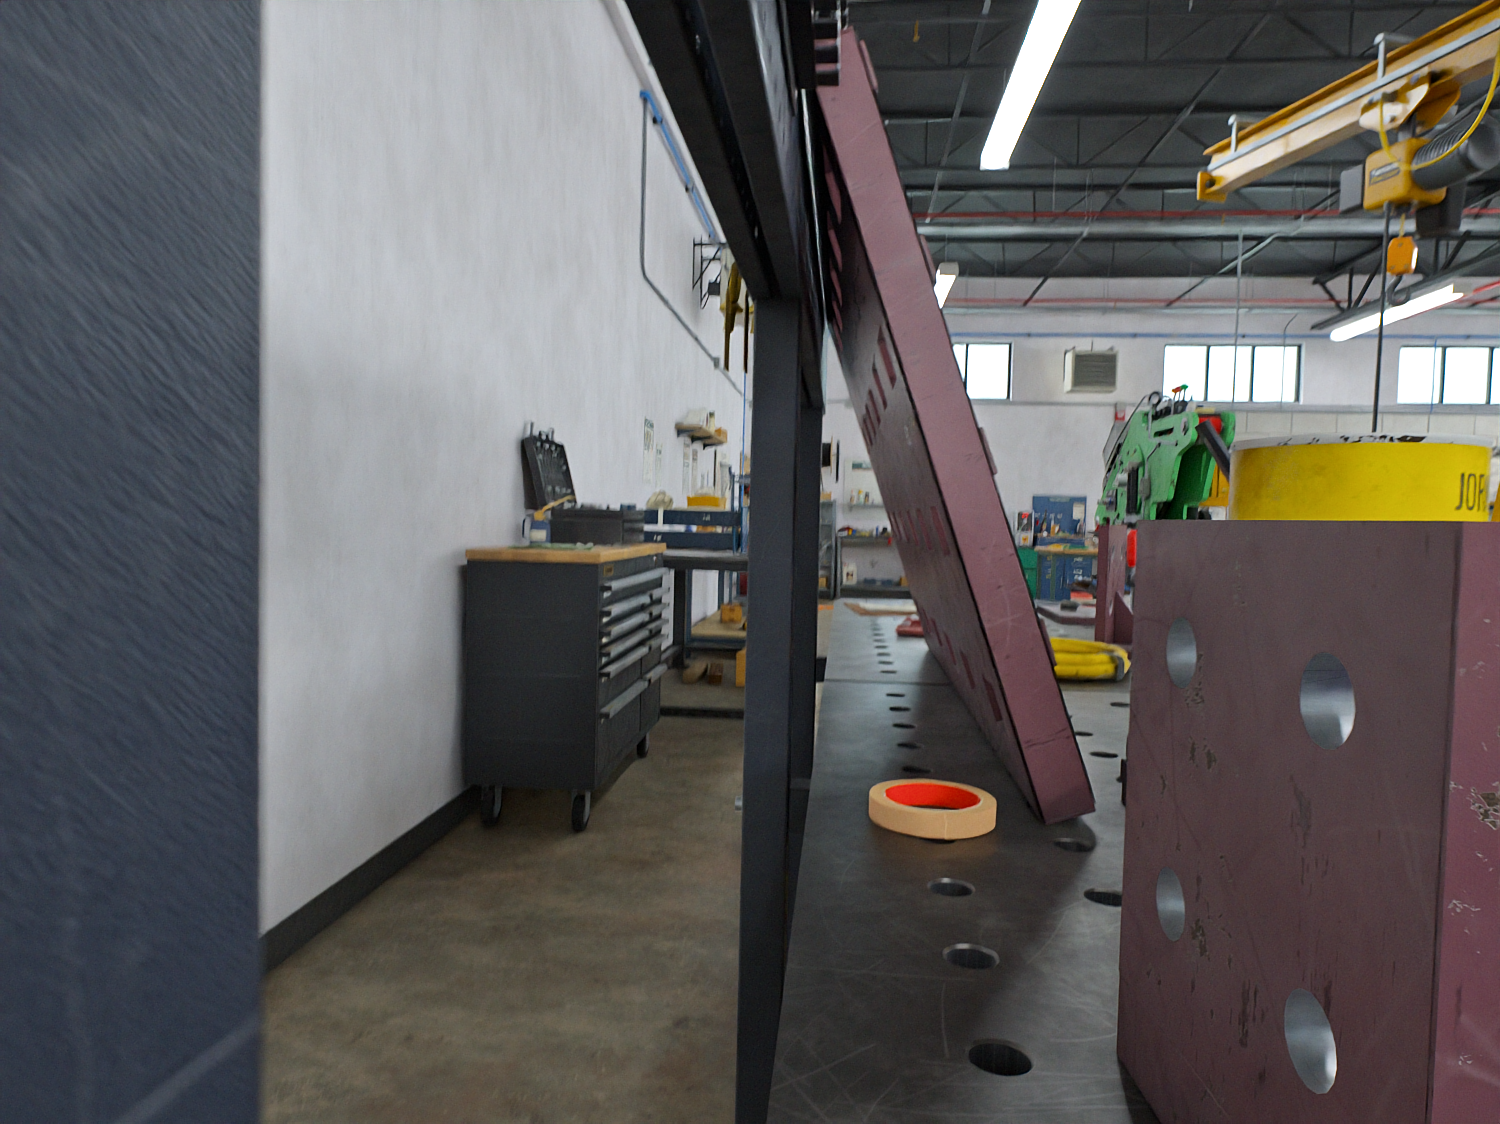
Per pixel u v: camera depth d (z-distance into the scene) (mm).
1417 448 588
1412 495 589
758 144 573
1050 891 629
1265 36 6580
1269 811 308
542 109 4092
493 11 3513
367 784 2733
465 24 3266
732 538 5127
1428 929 233
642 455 6290
